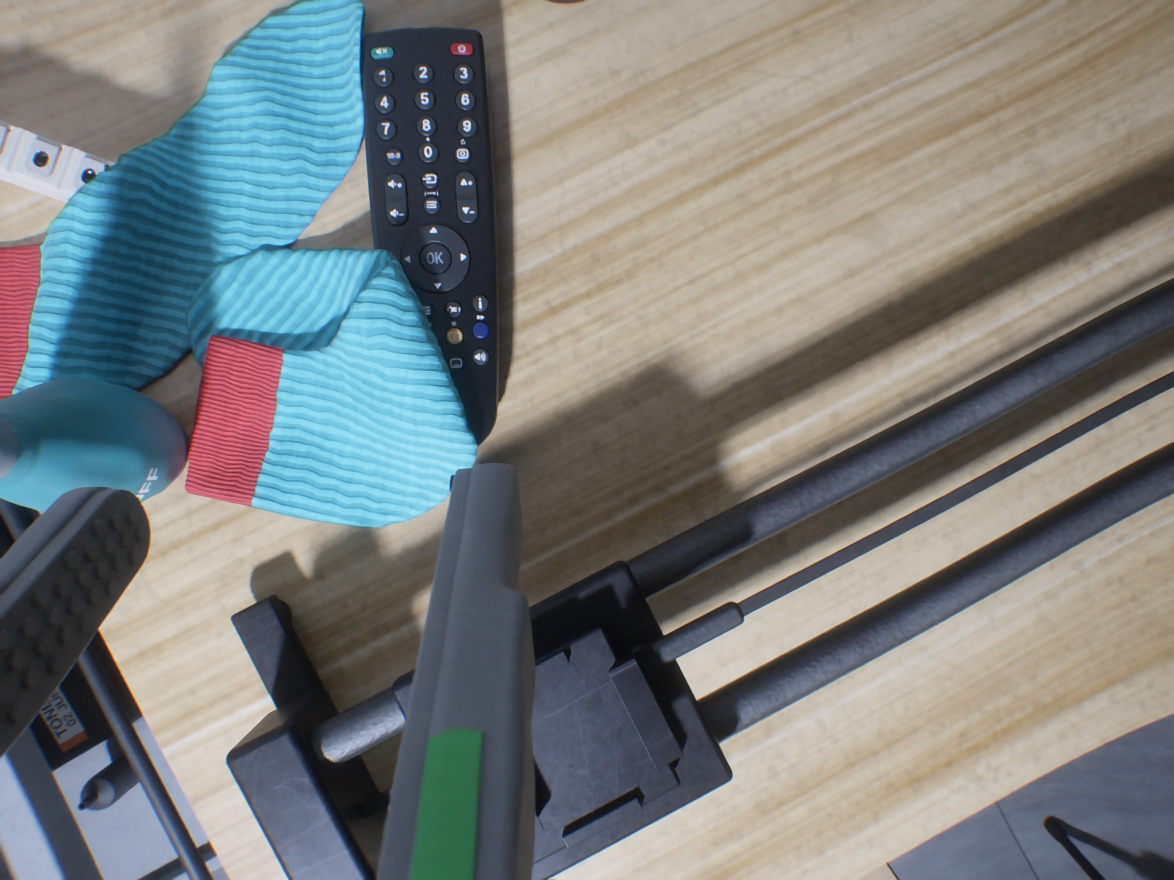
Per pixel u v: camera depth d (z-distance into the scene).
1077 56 0.331
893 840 0.320
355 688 0.309
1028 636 0.325
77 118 0.307
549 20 0.318
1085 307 0.330
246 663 0.306
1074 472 0.328
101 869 0.685
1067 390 0.328
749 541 0.266
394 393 0.277
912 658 0.322
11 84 0.306
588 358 0.317
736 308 0.321
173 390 0.307
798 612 0.320
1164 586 0.329
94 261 0.280
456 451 0.282
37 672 0.100
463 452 0.282
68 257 0.277
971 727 0.323
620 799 0.236
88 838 0.685
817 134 0.324
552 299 0.316
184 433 0.302
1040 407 0.328
